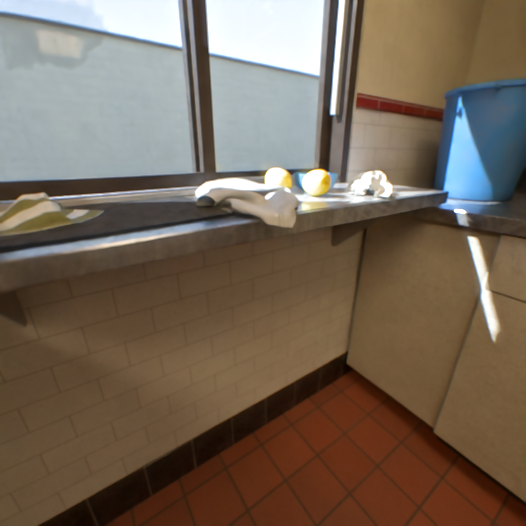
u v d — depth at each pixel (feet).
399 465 3.212
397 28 2.826
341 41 2.612
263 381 3.405
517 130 2.647
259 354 3.203
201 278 2.448
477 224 2.410
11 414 1.920
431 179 4.185
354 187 2.190
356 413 3.864
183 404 2.789
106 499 2.594
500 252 2.347
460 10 3.313
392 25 2.775
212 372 2.876
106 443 2.425
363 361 4.034
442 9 3.124
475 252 2.558
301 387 3.907
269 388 3.520
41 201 1.257
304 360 3.766
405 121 3.382
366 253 3.592
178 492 2.954
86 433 2.287
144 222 1.308
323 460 3.268
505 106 2.593
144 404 2.523
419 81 3.294
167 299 2.324
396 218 3.142
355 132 2.954
